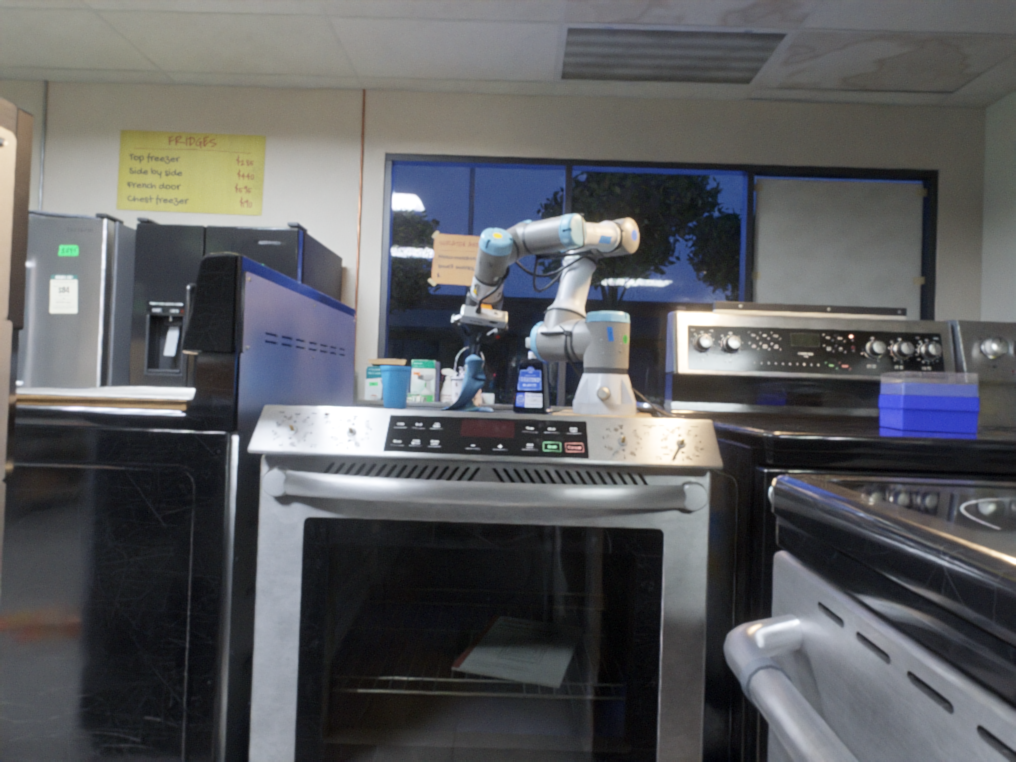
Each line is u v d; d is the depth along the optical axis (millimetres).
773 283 3858
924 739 298
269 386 1157
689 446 974
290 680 983
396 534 989
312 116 3858
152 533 1013
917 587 295
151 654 1010
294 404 1293
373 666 1451
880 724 335
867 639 361
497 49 3340
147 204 3859
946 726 282
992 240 3707
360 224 3844
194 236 3025
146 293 3024
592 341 1198
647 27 3086
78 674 1010
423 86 3787
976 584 256
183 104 3871
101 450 1015
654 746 986
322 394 1480
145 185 3861
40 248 3016
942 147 3802
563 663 1172
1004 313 3595
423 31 3193
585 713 1275
